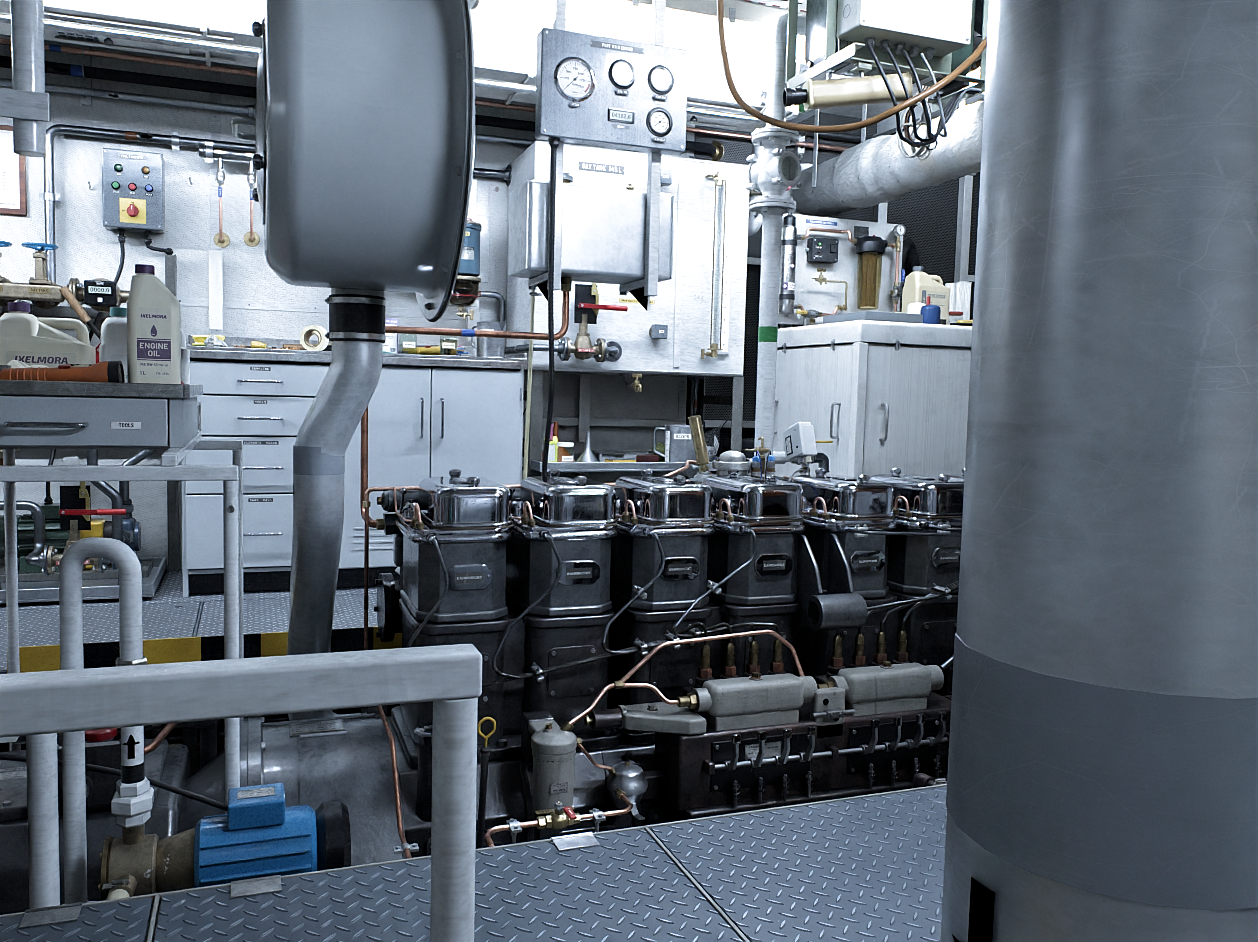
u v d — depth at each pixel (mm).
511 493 2304
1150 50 277
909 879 1528
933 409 3752
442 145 1821
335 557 2289
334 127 1752
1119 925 294
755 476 2643
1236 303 275
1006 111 316
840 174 4190
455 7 1860
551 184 2579
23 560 3483
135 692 476
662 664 2338
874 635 2542
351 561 3561
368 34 1780
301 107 1728
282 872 1630
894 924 1398
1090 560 293
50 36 3073
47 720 464
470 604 2157
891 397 3682
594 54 2569
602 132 2594
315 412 2160
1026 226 306
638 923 1382
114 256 3722
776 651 2309
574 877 1508
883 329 3642
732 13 3066
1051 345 299
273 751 2104
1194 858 287
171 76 3740
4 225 3591
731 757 2166
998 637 317
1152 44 277
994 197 322
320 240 1861
